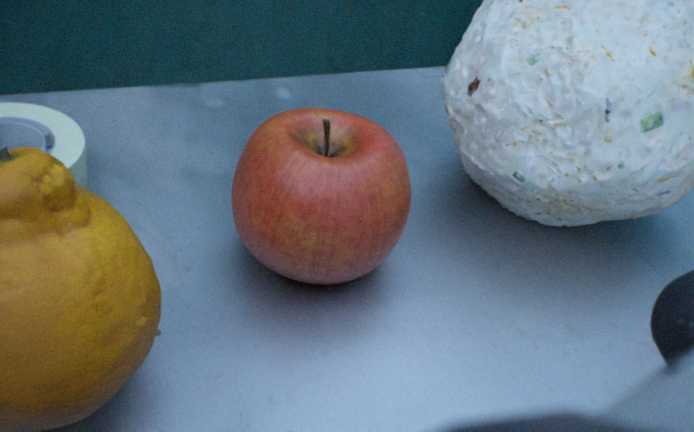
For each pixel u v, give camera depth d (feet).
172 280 0.947
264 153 0.887
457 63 1.053
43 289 0.653
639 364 0.956
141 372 0.841
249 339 0.896
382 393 0.866
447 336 0.944
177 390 0.830
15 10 3.280
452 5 4.096
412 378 0.888
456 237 1.085
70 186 0.684
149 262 0.754
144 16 3.493
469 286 1.015
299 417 0.827
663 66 0.922
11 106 1.057
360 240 0.884
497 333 0.960
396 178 0.901
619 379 0.933
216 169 1.121
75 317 0.666
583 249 1.107
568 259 1.085
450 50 4.278
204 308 0.921
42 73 3.475
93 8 3.386
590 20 0.937
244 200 0.902
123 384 0.747
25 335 0.649
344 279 0.933
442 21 4.150
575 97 0.935
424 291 0.996
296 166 0.863
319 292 0.968
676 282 0.424
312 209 0.858
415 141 1.249
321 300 0.958
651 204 1.027
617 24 0.934
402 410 0.853
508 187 1.049
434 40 4.207
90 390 0.697
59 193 0.675
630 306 1.032
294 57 3.892
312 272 0.906
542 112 0.960
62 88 3.554
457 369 0.908
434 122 1.300
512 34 0.982
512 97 0.972
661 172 0.972
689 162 0.977
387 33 4.007
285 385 0.855
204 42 3.670
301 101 1.289
